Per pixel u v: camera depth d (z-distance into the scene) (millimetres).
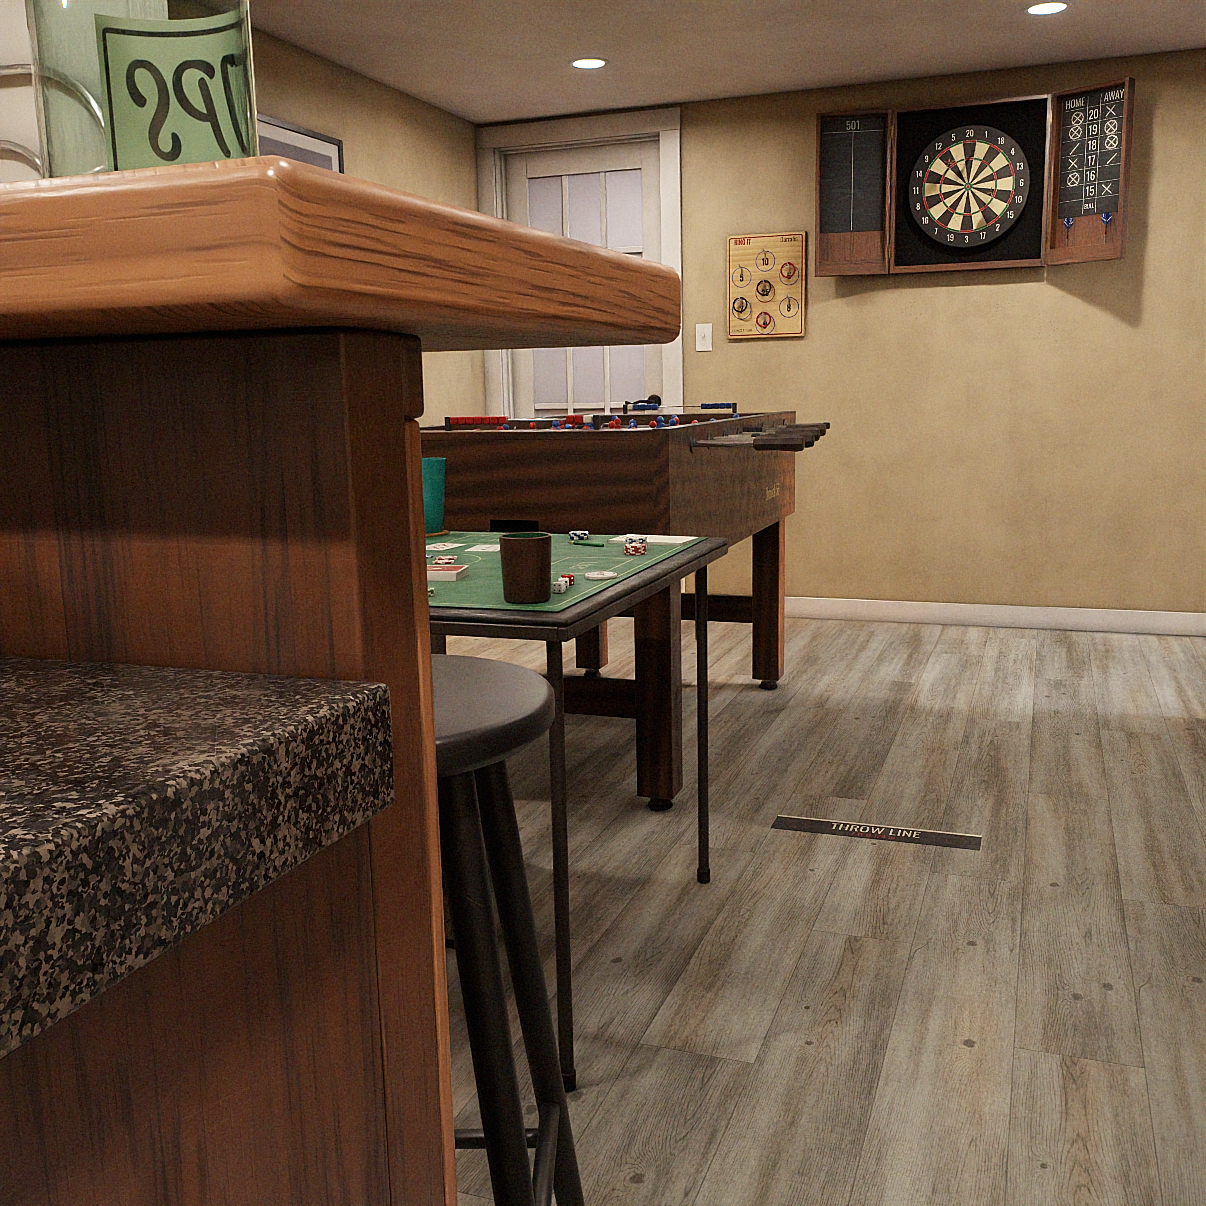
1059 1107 1692
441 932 470
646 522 2704
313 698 382
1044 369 4716
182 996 327
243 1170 356
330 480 397
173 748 331
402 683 432
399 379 421
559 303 477
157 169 320
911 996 2004
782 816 2844
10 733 349
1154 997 1984
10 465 443
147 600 432
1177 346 4542
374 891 421
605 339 555
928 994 2010
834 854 2611
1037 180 4596
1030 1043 1855
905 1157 1591
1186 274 4489
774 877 2497
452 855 921
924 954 2149
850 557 5108
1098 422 4682
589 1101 1731
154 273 322
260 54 3885
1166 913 2290
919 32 4069
